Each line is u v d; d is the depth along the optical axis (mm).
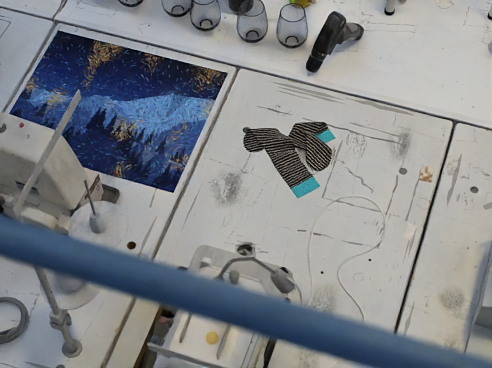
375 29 2825
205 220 2478
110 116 2660
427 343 593
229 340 1998
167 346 2001
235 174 2551
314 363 2263
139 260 627
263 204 2500
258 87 2705
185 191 2527
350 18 2850
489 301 2185
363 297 2351
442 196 2499
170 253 2429
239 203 2503
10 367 2276
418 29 2821
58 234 640
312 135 2585
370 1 2884
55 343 2306
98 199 2476
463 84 2708
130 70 2745
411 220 2464
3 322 2339
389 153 2575
